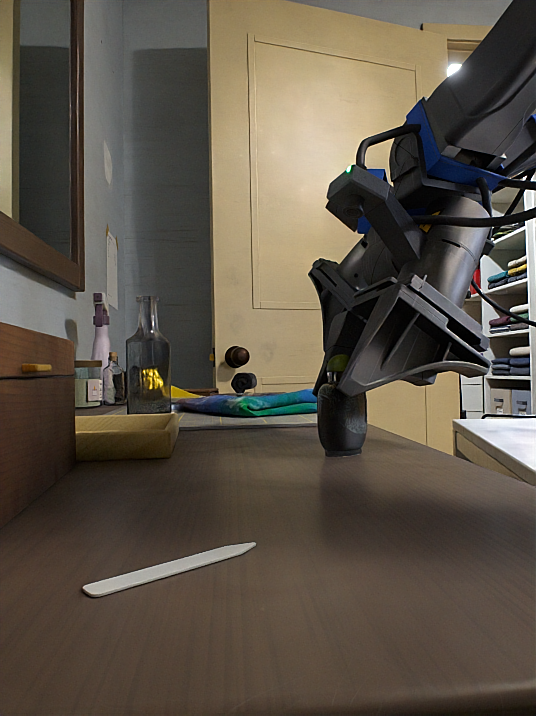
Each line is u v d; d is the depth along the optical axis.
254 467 0.357
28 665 0.117
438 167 0.448
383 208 0.436
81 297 1.271
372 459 0.377
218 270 1.592
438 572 0.167
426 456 0.384
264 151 1.646
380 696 0.105
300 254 1.677
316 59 1.710
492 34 0.399
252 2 1.645
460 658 0.117
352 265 0.747
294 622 0.137
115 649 0.124
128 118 1.839
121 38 1.817
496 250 4.079
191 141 1.853
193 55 1.858
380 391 1.756
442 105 0.434
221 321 1.592
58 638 0.130
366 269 0.537
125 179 1.835
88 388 0.972
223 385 1.589
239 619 0.139
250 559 0.183
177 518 0.237
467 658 0.117
